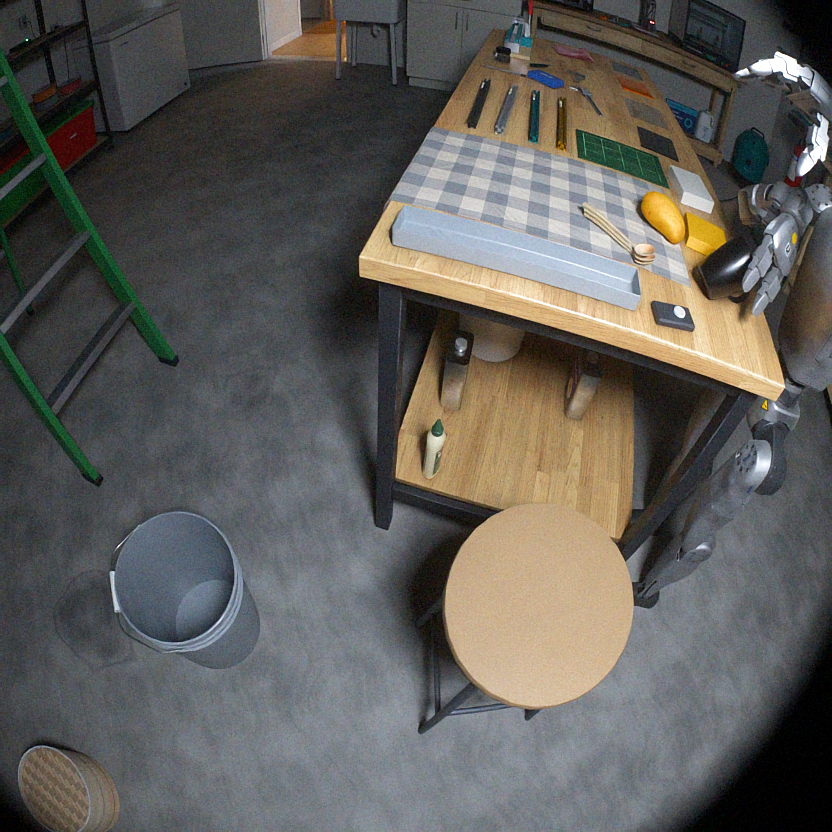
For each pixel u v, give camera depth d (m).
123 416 1.671
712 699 0.929
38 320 2.027
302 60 4.313
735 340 0.630
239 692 1.096
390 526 1.411
